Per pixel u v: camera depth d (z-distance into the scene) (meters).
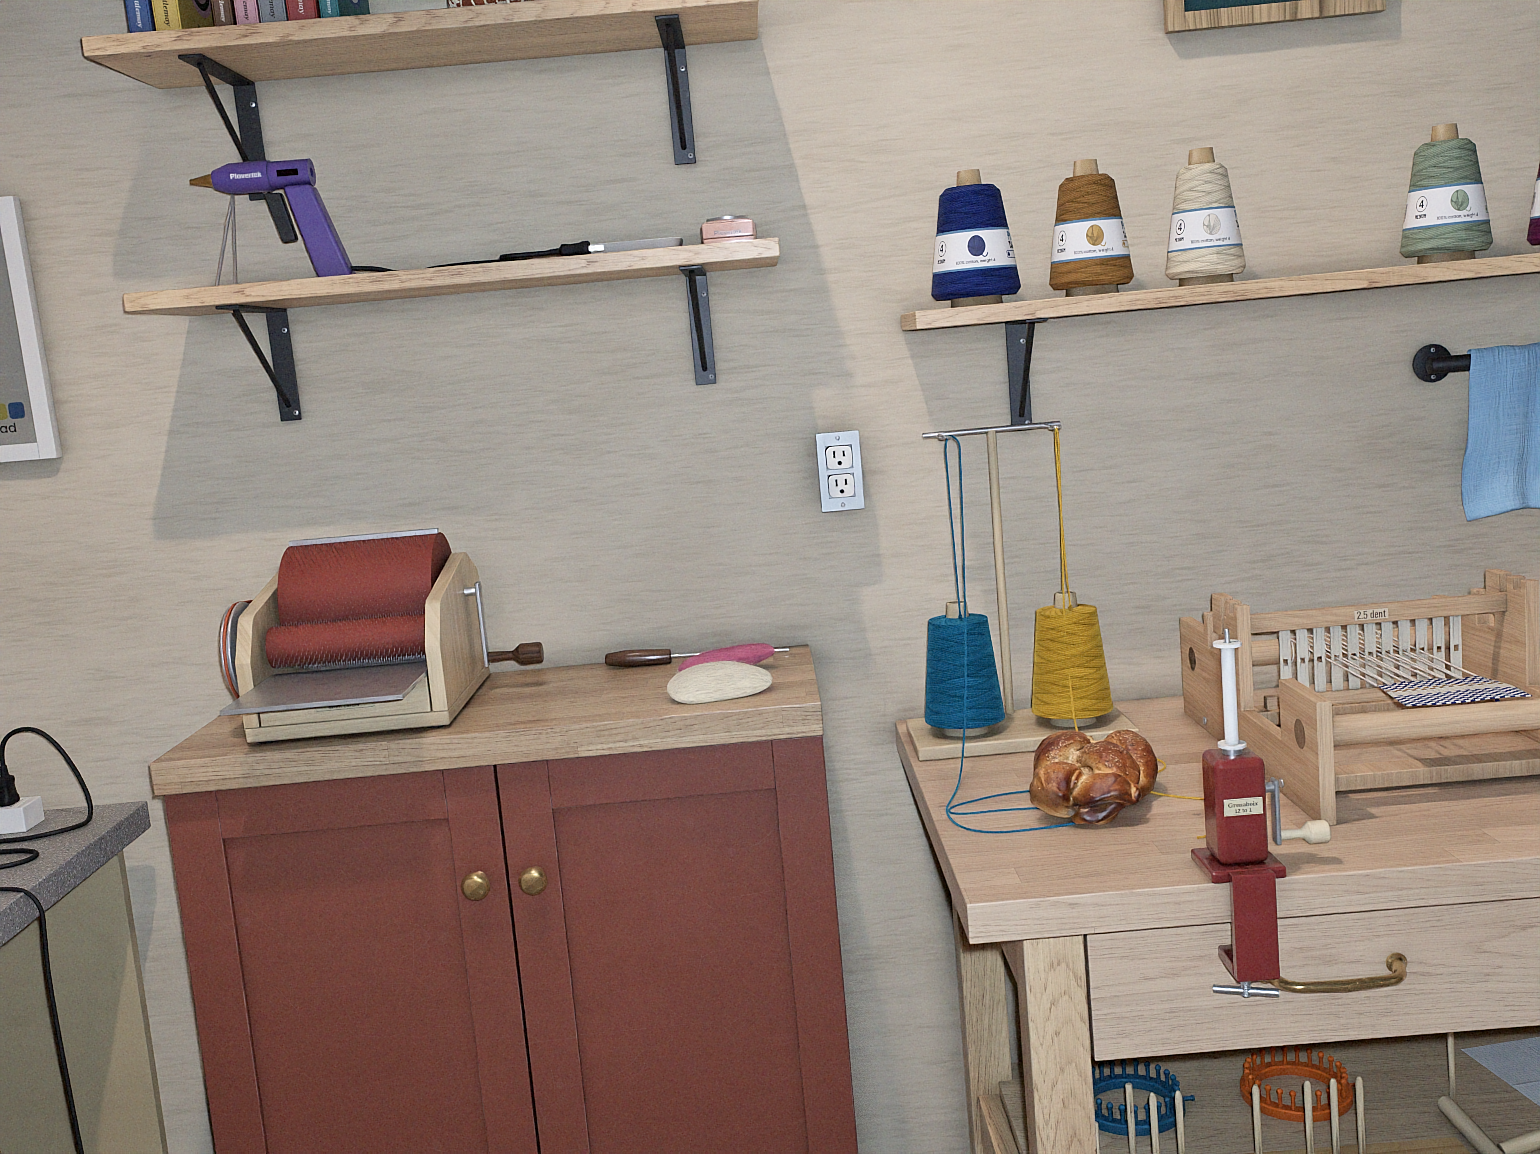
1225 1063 2.094
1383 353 2.027
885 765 2.103
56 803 2.093
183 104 1.957
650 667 2.009
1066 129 1.978
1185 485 2.050
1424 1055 2.074
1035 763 1.668
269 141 1.966
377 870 1.782
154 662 2.066
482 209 1.982
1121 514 2.055
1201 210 1.869
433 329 2.004
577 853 1.783
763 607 2.067
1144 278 2.008
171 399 2.013
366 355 2.008
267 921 1.790
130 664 2.066
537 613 2.063
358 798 1.761
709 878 1.790
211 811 1.760
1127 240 2.000
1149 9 1.957
